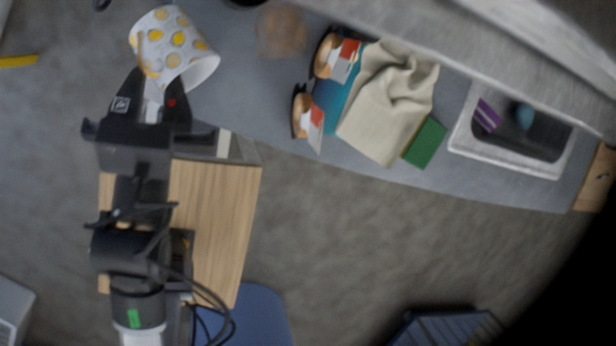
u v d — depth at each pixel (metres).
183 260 0.616
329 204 1.540
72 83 1.550
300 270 1.532
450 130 0.652
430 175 0.650
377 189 1.541
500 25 0.227
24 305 1.386
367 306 1.525
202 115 0.653
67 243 1.534
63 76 1.551
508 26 0.202
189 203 0.721
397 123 0.645
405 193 1.540
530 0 0.146
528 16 0.166
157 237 0.312
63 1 1.557
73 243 1.534
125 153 0.323
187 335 1.522
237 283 0.716
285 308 1.527
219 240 0.719
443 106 0.653
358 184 1.541
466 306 1.519
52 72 1.551
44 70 1.551
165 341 0.429
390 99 0.645
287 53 0.655
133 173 0.338
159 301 0.315
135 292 0.310
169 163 0.329
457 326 1.351
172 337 0.438
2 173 1.541
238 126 0.653
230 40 0.656
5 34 1.554
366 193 1.540
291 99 0.654
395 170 0.651
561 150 0.659
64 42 1.553
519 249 1.527
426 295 1.524
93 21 1.555
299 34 0.655
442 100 0.653
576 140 0.650
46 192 1.540
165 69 0.445
